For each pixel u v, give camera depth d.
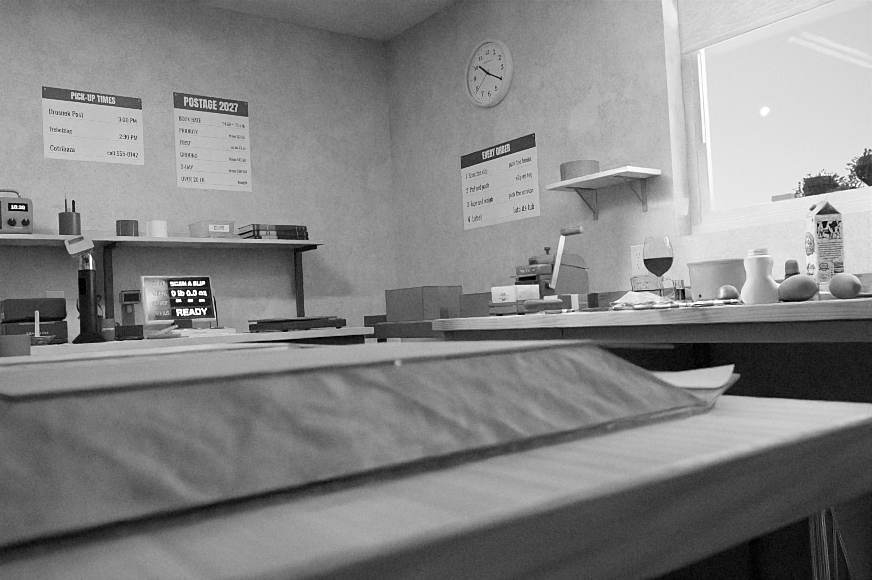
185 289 3.252
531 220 3.299
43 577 0.158
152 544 0.178
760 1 2.493
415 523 0.185
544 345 0.325
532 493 0.209
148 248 3.364
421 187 3.949
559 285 2.632
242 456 0.215
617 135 2.910
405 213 4.073
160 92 3.434
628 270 2.884
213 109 3.575
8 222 2.882
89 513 0.183
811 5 2.348
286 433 0.228
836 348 2.268
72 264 3.174
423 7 3.748
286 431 0.229
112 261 3.270
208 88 3.570
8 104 3.064
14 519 0.174
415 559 0.175
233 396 0.231
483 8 3.521
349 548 0.167
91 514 0.183
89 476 0.190
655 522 0.227
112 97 3.305
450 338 2.559
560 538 0.203
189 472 0.203
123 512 0.186
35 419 0.197
